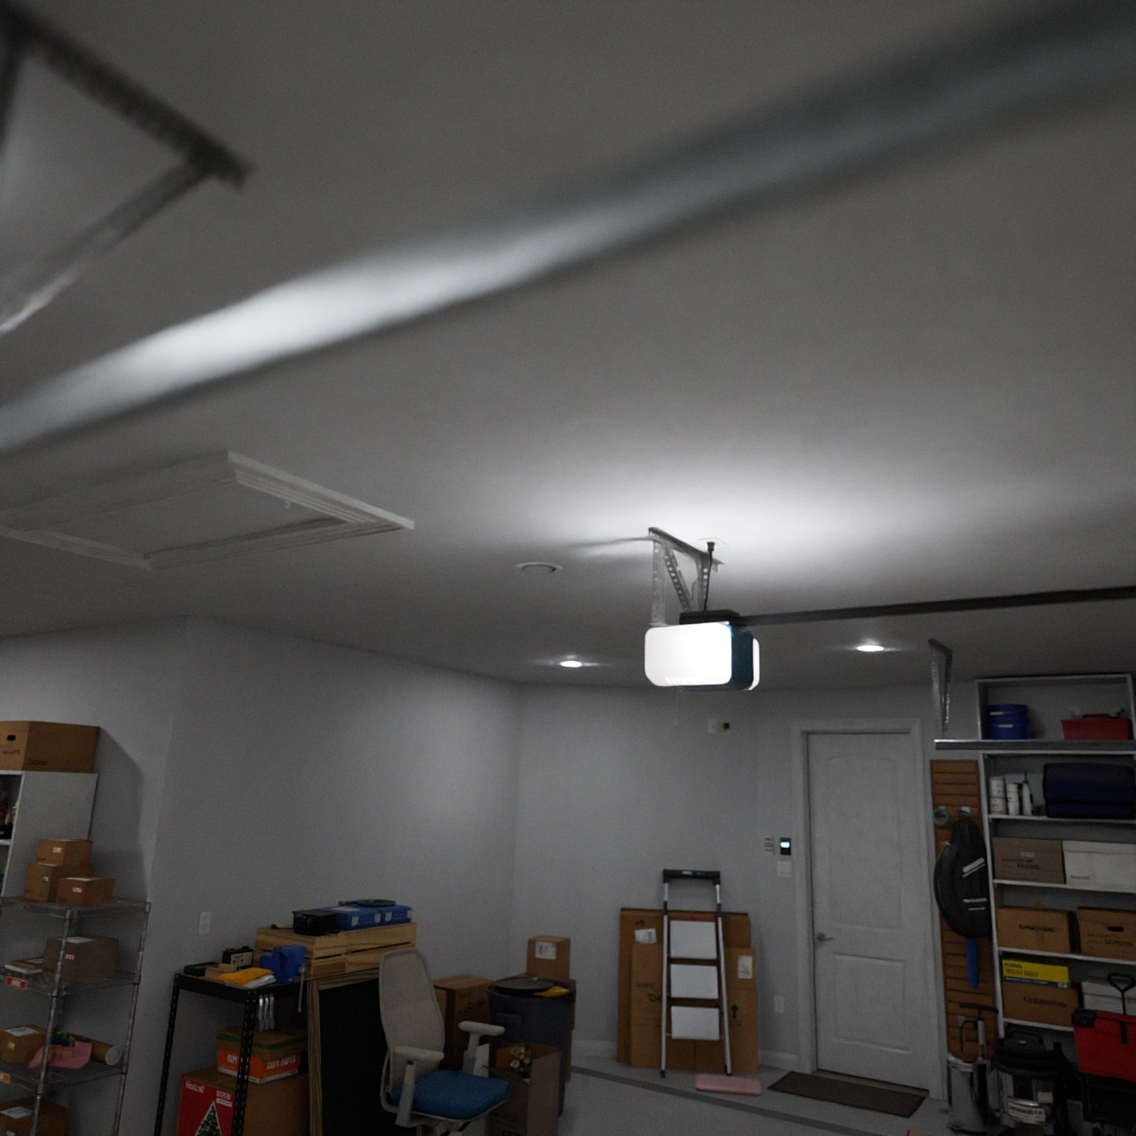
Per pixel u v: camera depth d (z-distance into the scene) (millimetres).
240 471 2679
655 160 523
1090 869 5733
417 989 4915
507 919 7132
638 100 1208
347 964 4976
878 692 7013
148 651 5198
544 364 1961
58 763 5053
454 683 6906
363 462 2593
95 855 5032
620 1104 5842
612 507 2917
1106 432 2206
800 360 1902
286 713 5567
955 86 432
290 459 2591
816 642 5231
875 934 6724
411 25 1102
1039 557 3313
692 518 3001
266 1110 4433
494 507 2961
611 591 4116
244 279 1672
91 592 4559
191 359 745
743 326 1774
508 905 7161
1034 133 1241
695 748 7455
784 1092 6191
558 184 1380
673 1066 6643
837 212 1422
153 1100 4617
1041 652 5291
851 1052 6632
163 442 2495
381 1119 4772
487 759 7138
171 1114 4688
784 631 4929
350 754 5962
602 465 2549
